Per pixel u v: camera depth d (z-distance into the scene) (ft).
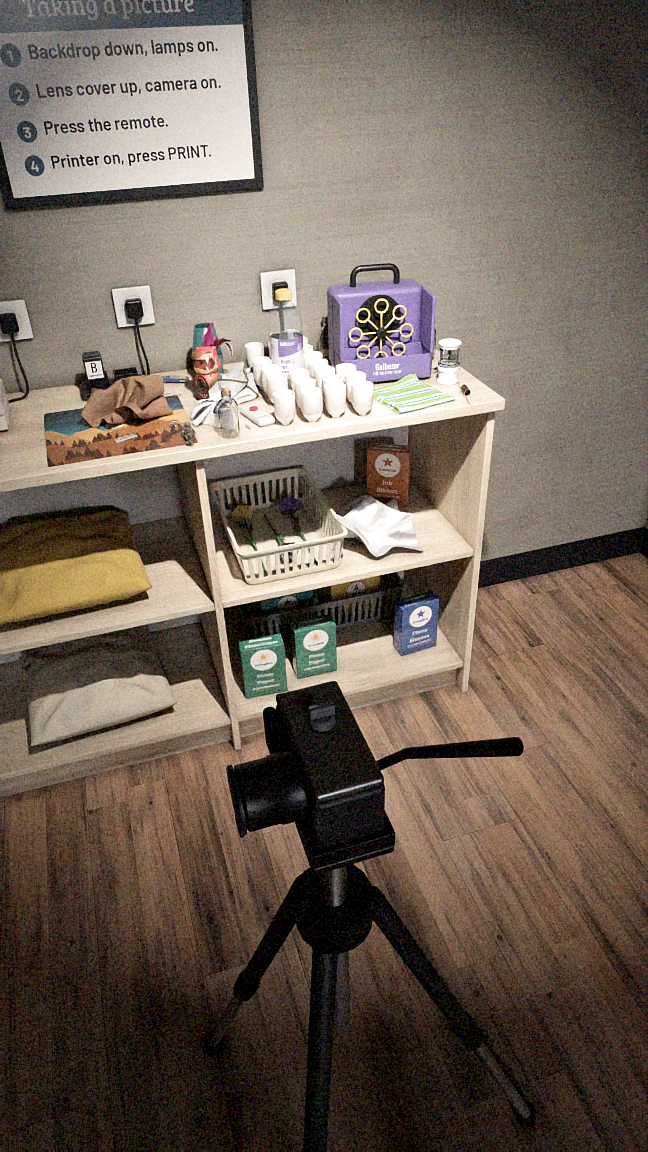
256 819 2.019
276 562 5.784
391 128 5.648
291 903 2.711
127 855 5.747
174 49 4.957
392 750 6.505
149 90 5.035
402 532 6.216
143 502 6.610
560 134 6.039
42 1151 4.218
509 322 6.786
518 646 7.550
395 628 6.895
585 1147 4.147
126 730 6.303
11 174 5.056
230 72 5.116
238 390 5.487
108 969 5.040
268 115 5.365
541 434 7.545
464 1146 4.170
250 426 5.167
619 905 5.285
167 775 6.365
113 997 4.890
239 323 6.081
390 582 7.886
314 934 2.467
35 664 6.514
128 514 6.629
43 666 6.427
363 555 6.163
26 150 5.010
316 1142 2.637
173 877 5.582
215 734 6.572
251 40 5.057
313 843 2.077
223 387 4.863
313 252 5.958
